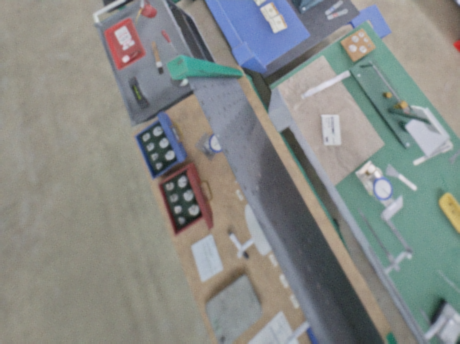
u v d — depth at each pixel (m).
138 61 1.386
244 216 1.074
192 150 1.171
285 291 0.978
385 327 0.937
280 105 0.438
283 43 0.870
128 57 1.372
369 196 1.103
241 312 0.941
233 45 0.486
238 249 1.029
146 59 1.391
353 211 1.082
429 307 0.959
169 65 0.461
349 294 0.712
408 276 0.996
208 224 0.906
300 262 0.476
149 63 1.382
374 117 1.229
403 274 0.998
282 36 0.879
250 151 0.614
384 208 1.086
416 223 1.064
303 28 0.891
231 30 0.497
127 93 1.321
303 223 0.694
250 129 0.767
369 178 1.071
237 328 0.923
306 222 0.739
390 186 0.965
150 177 1.127
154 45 1.409
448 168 1.144
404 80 1.297
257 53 0.856
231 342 0.908
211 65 0.670
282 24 0.875
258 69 0.835
